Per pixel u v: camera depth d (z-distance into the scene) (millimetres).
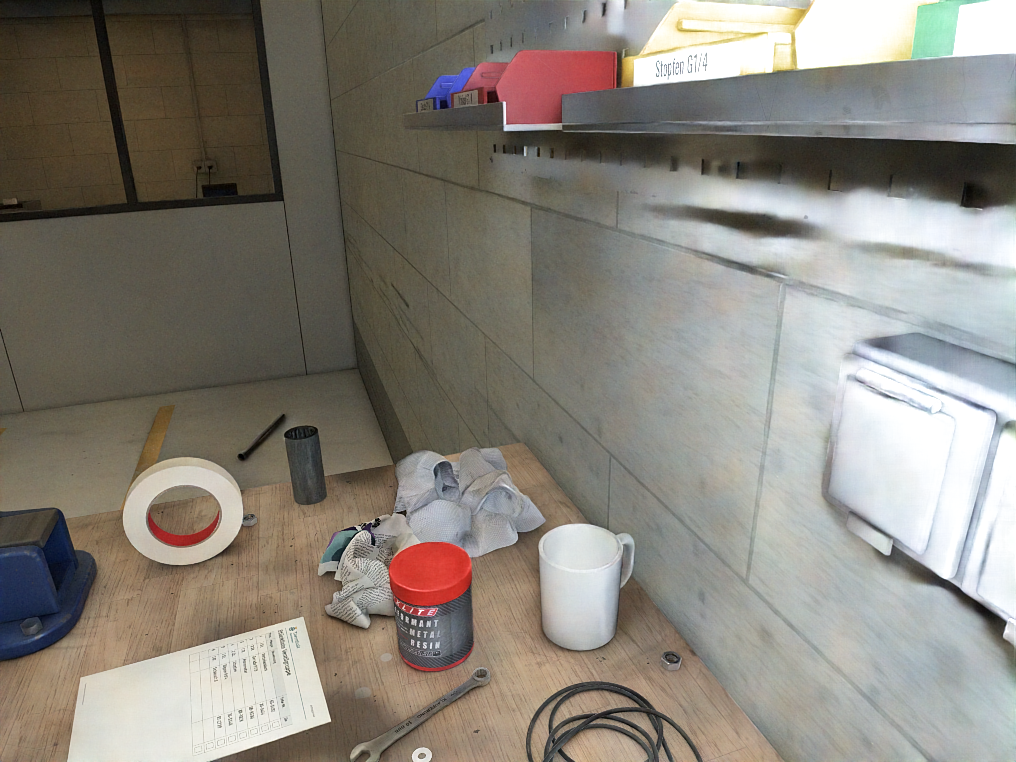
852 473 338
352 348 3999
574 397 848
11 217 3212
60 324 3445
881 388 311
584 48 568
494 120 444
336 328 3930
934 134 149
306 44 3396
